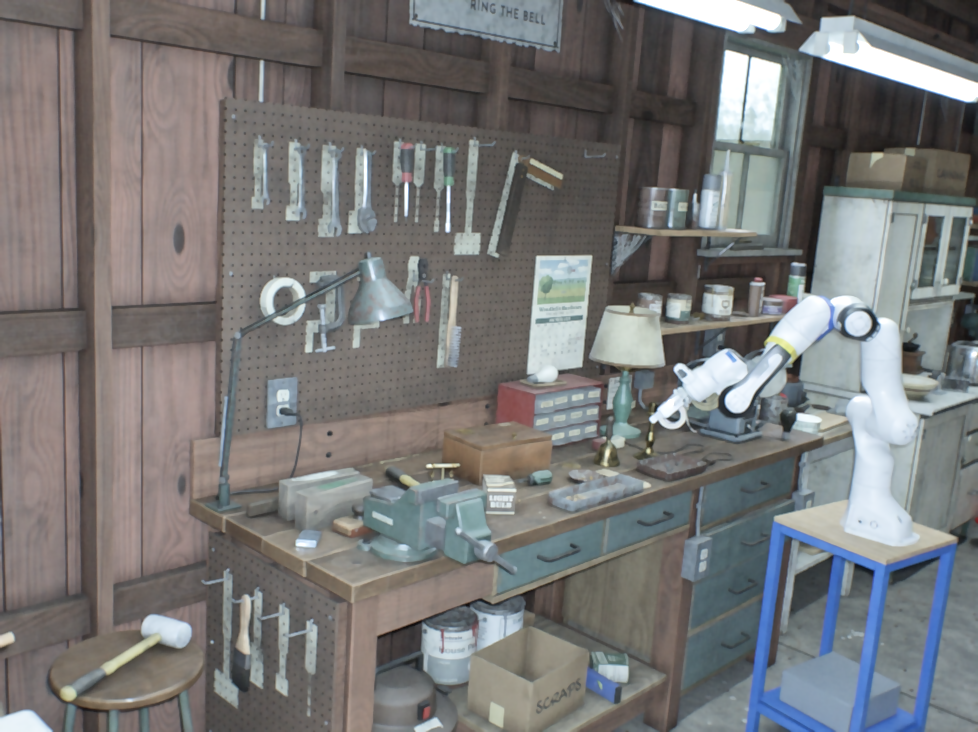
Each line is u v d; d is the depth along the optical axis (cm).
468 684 292.9
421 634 320.9
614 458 289.7
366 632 206.0
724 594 321.8
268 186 233.0
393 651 312.8
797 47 407.1
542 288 312.0
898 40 278.3
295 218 240.1
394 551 209.0
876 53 266.7
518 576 240.1
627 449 309.3
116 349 226.5
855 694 293.3
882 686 299.4
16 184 203.9
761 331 437.1
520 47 303.2
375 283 216.0
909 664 369.4
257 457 247.1
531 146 296.3
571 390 326.6
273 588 215.8
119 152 218.4
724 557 311.5
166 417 239.3
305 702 211.2
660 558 311.5
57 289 214.1
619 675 299.0
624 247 361.2
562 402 309.7
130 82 217.2
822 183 465.5
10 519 216.1
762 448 322.4
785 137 427.9
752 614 340.0
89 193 208.3
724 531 308.2
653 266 377.4
